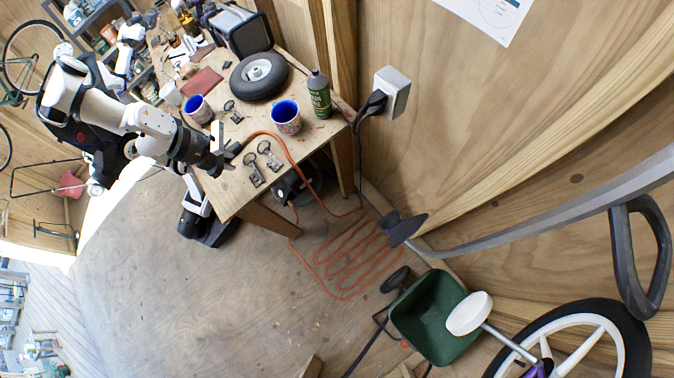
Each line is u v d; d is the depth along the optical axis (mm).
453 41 410
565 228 446
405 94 508
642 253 249
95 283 1383
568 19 199
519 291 830
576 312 319
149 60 1546
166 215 1622
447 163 743
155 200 1667
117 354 1168
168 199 1668
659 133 156
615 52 166
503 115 436
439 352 917
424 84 580
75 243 1504
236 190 733
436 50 465
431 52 481
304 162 1348
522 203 546
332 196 1659
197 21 1039
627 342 155
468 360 931
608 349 307
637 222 247
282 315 1396
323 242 1556
